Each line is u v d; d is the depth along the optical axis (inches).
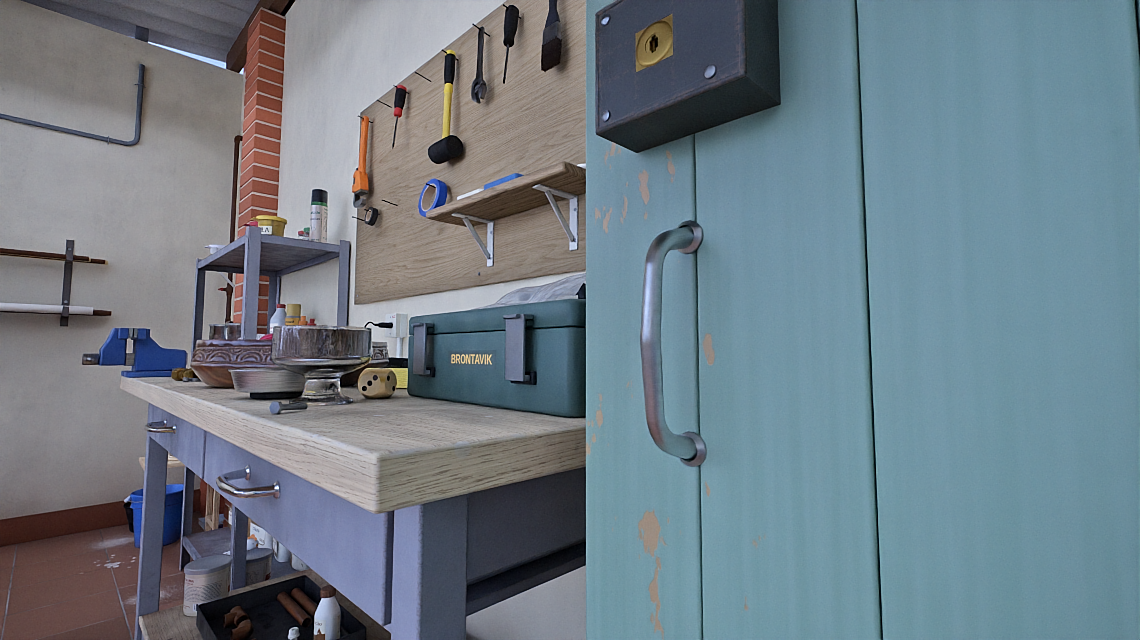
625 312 13.91
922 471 9.04
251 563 67.15
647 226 13.54
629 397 13.66
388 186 68.75
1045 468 7.94
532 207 47.04
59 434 105.02
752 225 11.50
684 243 12.12
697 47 10.81
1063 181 7.97
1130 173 7.48
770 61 10.91
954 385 8.79
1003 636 8.18
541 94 47.59
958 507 8.66
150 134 117.90
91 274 109.64
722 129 12.15
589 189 15.10
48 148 105.95
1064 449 7.81
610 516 13.90
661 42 11.45
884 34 9.84
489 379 23.47
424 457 13.51
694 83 10.81
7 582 83.29
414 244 62.92
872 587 9.49
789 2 11.18
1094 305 7.66
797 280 10.74
